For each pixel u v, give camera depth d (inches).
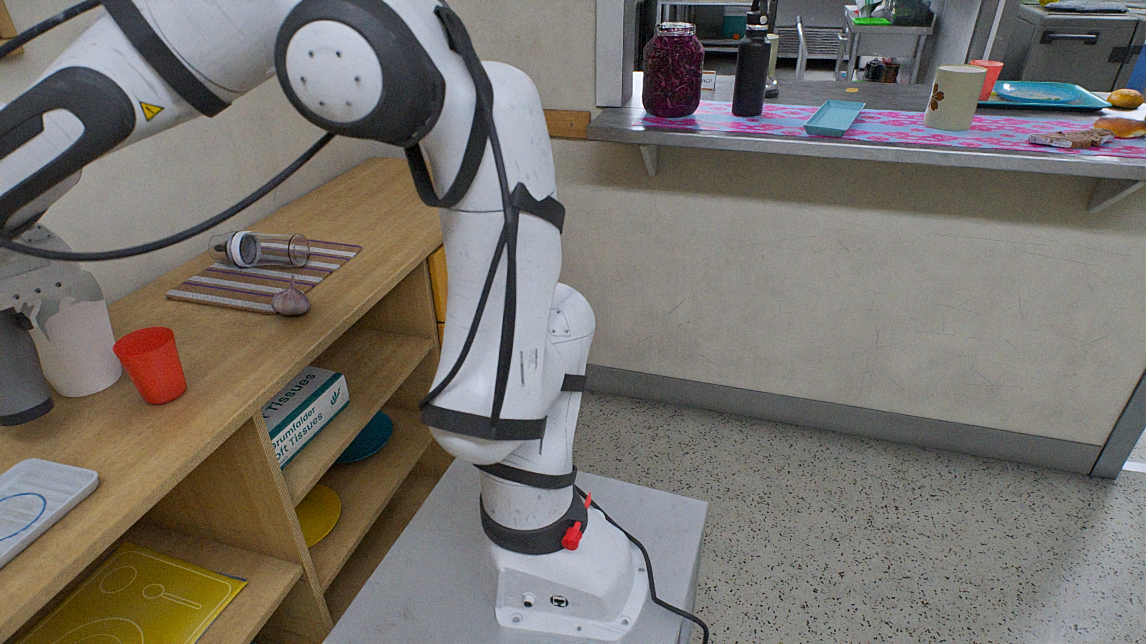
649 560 33.90
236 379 37.90
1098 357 65.17
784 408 78.35
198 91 21.03
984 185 60.23
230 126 54.21
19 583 26.36
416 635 31.51
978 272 64.31
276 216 58.74
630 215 71.76
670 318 76.94
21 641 39.41
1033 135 53.15
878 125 58.71
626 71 65.50
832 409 76.53
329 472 56.29
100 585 42.67
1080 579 60.38
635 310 77.76
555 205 23.38
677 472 72.68
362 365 54.67
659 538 36.21
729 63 270.86
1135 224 58.35
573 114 67.20
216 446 34.19
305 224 57.10
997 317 66.01
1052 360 66.63
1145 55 132.79
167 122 21.64
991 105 62.84
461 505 38.44
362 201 61.58
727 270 71.79
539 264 23.51
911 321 68.78
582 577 30.61
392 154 76.41
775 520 66.74
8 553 26.98
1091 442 69.89
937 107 56.84
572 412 29.14
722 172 66.49
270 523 42.51
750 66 59.43
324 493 53.68
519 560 30.68
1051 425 70.20
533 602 31.25
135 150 46.40
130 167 46.22
